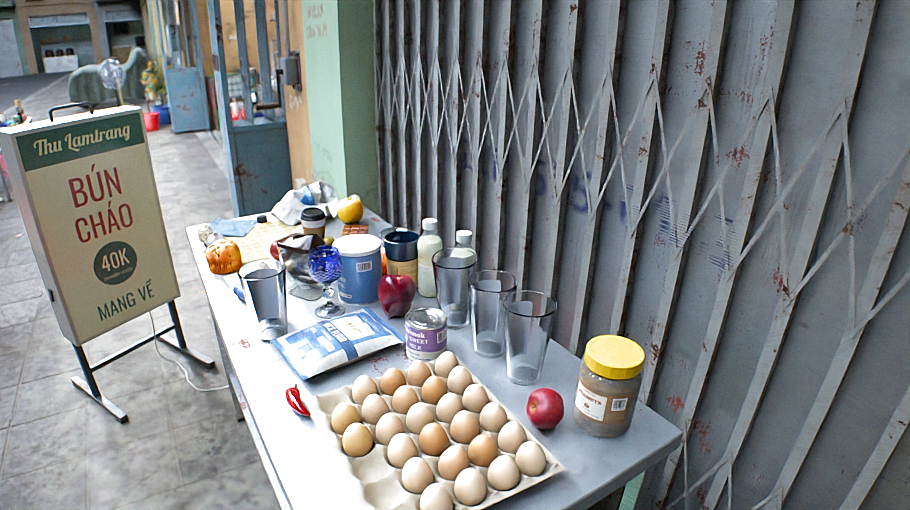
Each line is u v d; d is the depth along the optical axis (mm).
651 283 977
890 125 576
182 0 5960
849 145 625
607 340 769
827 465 735
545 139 1137
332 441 706
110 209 1663
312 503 635
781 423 795
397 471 657
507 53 1139
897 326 617
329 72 1777
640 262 989
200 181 4543
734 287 812
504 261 1379
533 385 878
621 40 890
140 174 1737
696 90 802
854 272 655
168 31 6155
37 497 1384
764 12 675
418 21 1425
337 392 803
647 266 976
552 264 1178
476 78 1258
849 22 585
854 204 636
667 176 862
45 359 2028
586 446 747
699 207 851
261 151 2422
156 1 5792
